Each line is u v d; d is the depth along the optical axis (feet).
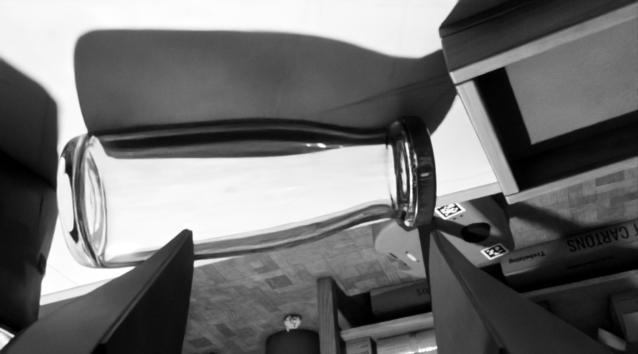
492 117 0.925
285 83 0.919
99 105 0.934
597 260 6.634
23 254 0.956
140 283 0.515
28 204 0.990
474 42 0.811
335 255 6.770
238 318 7.771
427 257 5.119
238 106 0.950
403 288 7.249
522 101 0.938
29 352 0.413
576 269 6.760
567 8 0.773
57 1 0.794
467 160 1.074
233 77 0.905
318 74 0.909
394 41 0.870
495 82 0.905
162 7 0.809
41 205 1.016
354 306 7.682
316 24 0.841
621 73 0.904
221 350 8.452
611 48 0.867
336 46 0.871
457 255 0.576
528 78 0.903
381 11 0.830
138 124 0.968
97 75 0.890
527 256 6.761
